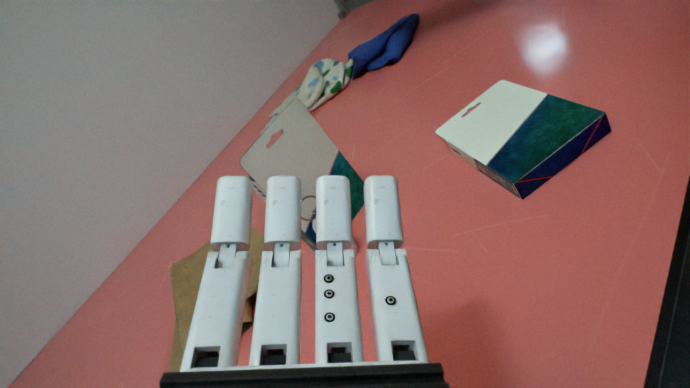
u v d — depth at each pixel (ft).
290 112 1.437
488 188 1.332
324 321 0.463
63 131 2.577
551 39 1.718
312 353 1.271
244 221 0.549
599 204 1.069
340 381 0.367
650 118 1.164
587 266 0.974
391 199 0.572
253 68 3.412
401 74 2.325
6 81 2.399
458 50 2.131
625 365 0.799
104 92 2.720
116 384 1.778
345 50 3.235
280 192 0.567
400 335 0.454
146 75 2.885
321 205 0.564
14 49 2.422
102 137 2.714
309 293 1.473
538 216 1.149
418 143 1.743
